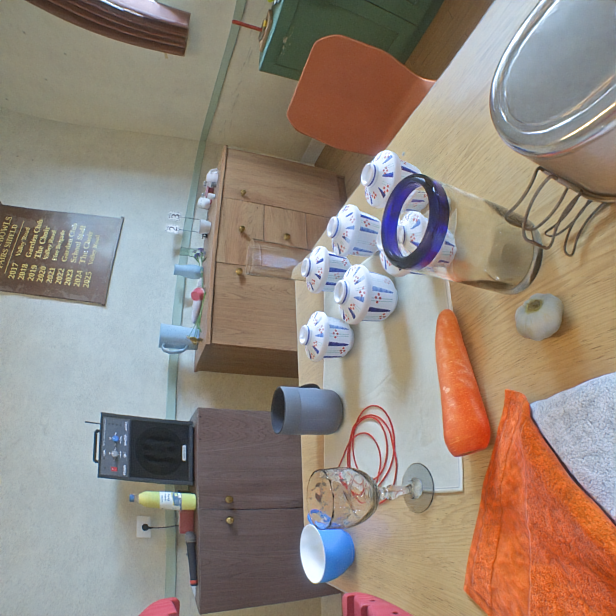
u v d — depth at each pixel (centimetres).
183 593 161.4
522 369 33.5
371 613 7.7
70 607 145.5
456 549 36.6
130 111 250.0
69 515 158.2
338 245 61.3
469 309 42.3
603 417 22.7
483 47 40.7
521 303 34.7
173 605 8.3
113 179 245.1
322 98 110.2
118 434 154.0
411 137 56.3
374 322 62.4
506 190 37.3
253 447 163.5
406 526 45.9
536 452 26.1
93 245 219.1
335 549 53.9
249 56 219.0
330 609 179.7
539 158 20.6
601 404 22.8
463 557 35.4
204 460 153.5
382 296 54.1
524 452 27.4
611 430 22.1
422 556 41.4
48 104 234.7
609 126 16.8
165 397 202.9
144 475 150.4
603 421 22.7
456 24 147.4
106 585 152.1
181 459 160.2
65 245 211.8
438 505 41.2
